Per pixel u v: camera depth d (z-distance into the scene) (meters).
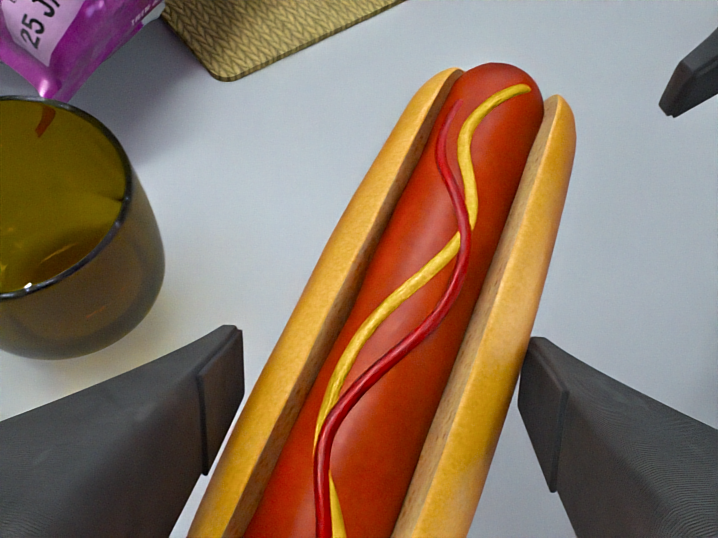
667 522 0.057
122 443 0.067
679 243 0.313
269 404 0.097
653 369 0.275
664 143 0.346
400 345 0.098
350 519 0.088
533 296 0.106
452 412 0.096
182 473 0.083
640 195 0.324
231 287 0.257
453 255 0.106
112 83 0.297
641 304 0.291
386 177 0.115
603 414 0.077
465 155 0.114
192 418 0.087
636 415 0.076
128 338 0.240
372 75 0.330
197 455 0.090
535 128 0.126
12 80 0.287
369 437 0.093
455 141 0.117
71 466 0.060
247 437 0.096
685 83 0.102
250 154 0.291
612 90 0.359
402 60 0.340
